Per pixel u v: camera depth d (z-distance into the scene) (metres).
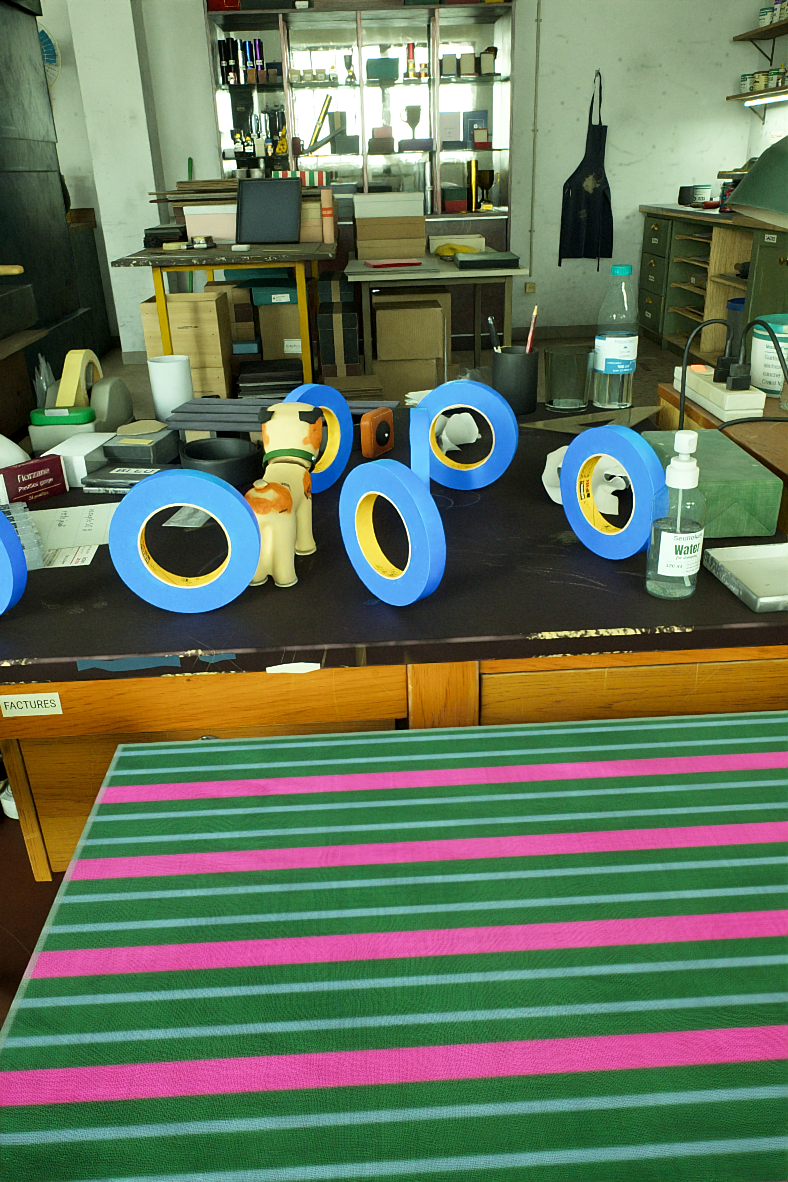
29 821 0.868
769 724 0.673
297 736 0.679
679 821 0.578
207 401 1.323
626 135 5.715
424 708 0.798
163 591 0.791
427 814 0.592
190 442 1.182
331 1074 0.424
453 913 0.513
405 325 3.616
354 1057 0.432
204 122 5.572
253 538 0.774
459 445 1.259
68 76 5.716
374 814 0.594
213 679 0.782
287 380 3.694
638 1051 0.430
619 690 0.809
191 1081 0.423
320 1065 0.428
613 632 0.749
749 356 4.407
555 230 5.938
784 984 0.462
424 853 0.558
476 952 0.487
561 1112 0.403
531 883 0.532
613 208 5.897
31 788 0.847
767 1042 0.432
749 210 0.928
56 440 1.245
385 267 3.496
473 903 0.519
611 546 0.871
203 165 5.675
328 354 3.608
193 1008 0.460
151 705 0.790
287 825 0.587
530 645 0.750
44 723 0.793
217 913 0.519
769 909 0.508
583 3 5.396
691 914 0.507
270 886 0.537
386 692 0.796
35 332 1.397
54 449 1.154
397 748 0.660
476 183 5.695
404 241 3.836
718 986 0.462
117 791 0.625
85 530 0.998
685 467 0.754
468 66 5.376
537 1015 0.450
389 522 0.994
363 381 3.393
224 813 0.600
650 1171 0.379
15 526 0.948
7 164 1.613
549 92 5.591
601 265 6.047
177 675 0.747
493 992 0.463
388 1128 0.399
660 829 0.572
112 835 0.583
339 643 0.744
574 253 5.969
